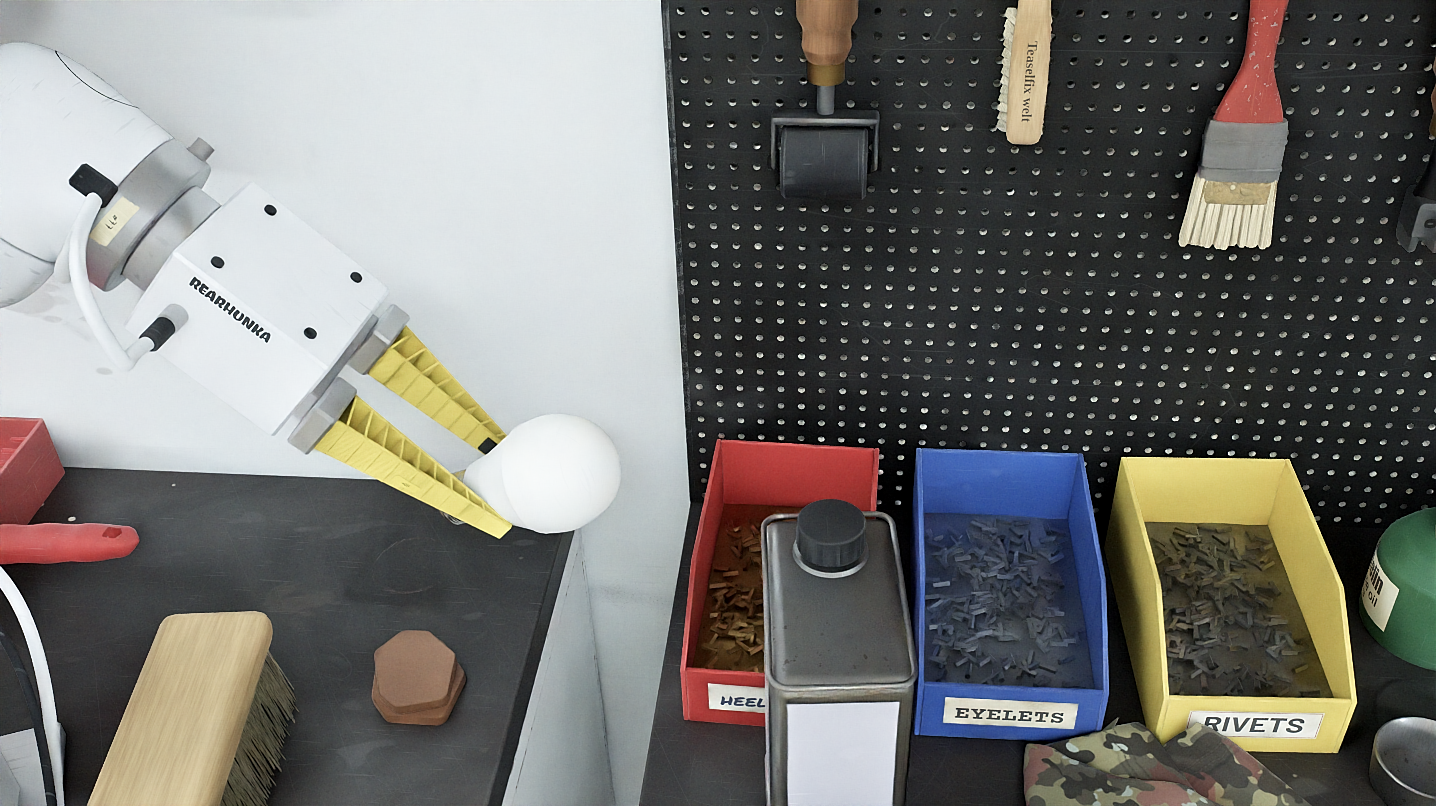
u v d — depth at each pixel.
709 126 0.745
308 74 0.781
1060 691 0.717
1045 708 0.725
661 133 0.782
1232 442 0.837
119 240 0.604
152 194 0.606
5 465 0.888
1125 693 0.768
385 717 0.765
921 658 0.729
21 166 0.591
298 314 0.629
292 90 0.788
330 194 0.827
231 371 0.632
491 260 0.845
